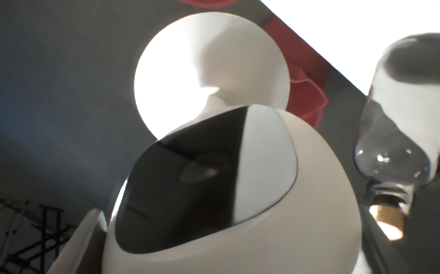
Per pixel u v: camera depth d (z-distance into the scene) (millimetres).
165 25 1662
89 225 99
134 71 2012
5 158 4133
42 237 5133
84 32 1918
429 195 1898
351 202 87
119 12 1711
